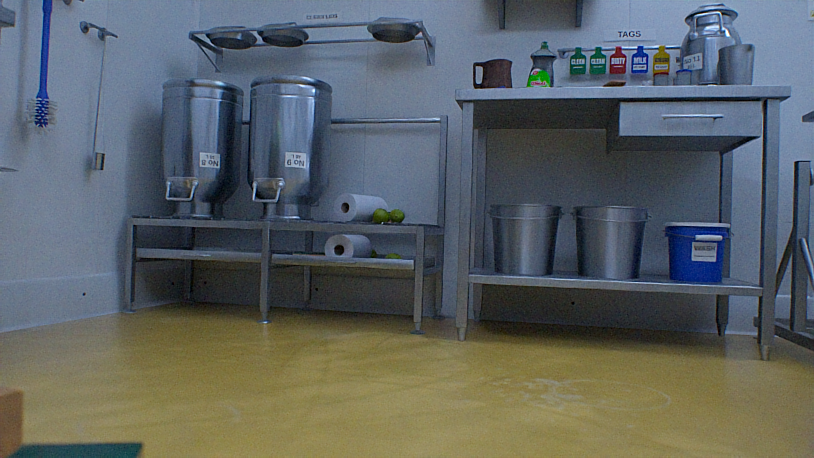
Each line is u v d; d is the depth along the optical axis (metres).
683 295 2.567
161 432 1.101
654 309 2.591
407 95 2.862
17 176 2.089
